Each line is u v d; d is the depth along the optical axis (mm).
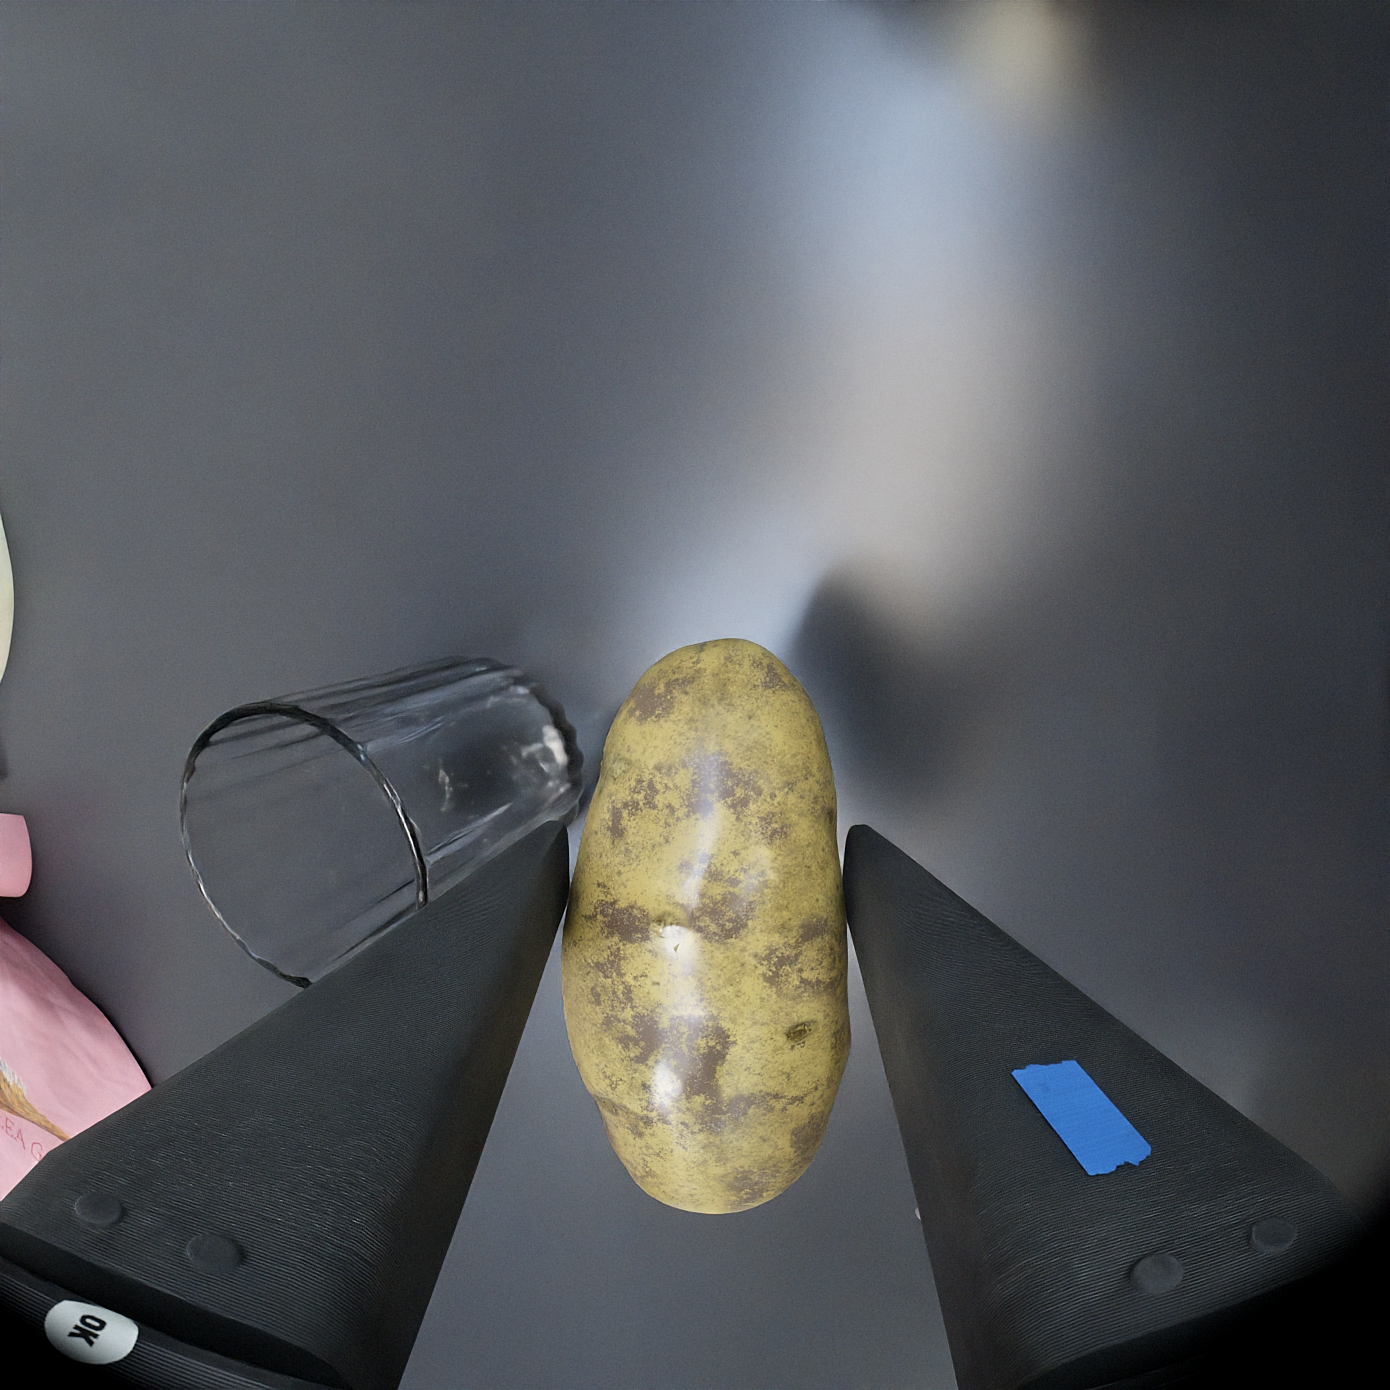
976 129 241
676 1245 249
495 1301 267
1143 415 225
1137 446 226
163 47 333
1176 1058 208
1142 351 226
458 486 280
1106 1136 61
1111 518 227
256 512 303
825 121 253
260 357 305
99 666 325
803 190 254
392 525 286
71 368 337
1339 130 207
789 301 254
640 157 268
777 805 134
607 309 269
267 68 313
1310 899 201
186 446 314
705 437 259
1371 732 199
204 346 313
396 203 292
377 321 291
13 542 345
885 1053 101
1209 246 220
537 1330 262
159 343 321
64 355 338
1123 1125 62
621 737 145
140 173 331
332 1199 57
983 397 238
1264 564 213
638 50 270
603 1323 254
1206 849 213
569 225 274
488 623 276
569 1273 259
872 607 244
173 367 318
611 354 268
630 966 129
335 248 298
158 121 330
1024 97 237
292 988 294
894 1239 228
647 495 263
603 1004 129
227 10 323
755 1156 119
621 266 268
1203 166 221
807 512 251
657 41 269
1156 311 225
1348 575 205
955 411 240
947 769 236
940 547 240
